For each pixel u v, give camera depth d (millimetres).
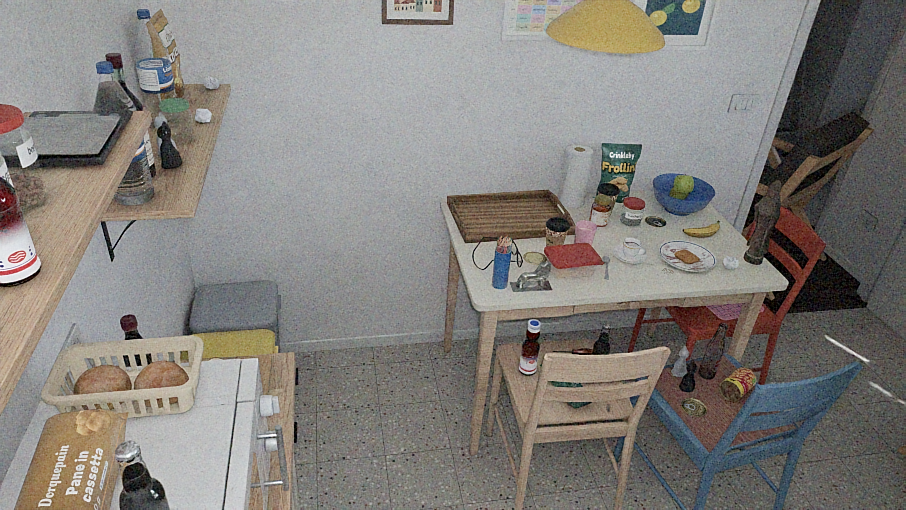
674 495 2175
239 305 2473
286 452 1400
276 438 1177
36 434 1068
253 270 2664
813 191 3731
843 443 2657
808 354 3111
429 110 2429
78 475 892
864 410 2821
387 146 2476
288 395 1537
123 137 1159
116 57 1463
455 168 2578
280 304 2528
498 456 2503
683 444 2080
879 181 3501
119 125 1158
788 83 2626
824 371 3016
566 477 2440
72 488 874
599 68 2460
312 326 2871
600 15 1682
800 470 2530
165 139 1642
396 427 2594
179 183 1614
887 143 3439
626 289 2164
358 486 2355
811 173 3343
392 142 2471
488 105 2460
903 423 2770
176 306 2325
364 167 2506
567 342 2387
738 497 2410
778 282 2250
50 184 1004
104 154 1065
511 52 2366
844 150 3328
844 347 3170
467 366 2908
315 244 2650
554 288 2146
